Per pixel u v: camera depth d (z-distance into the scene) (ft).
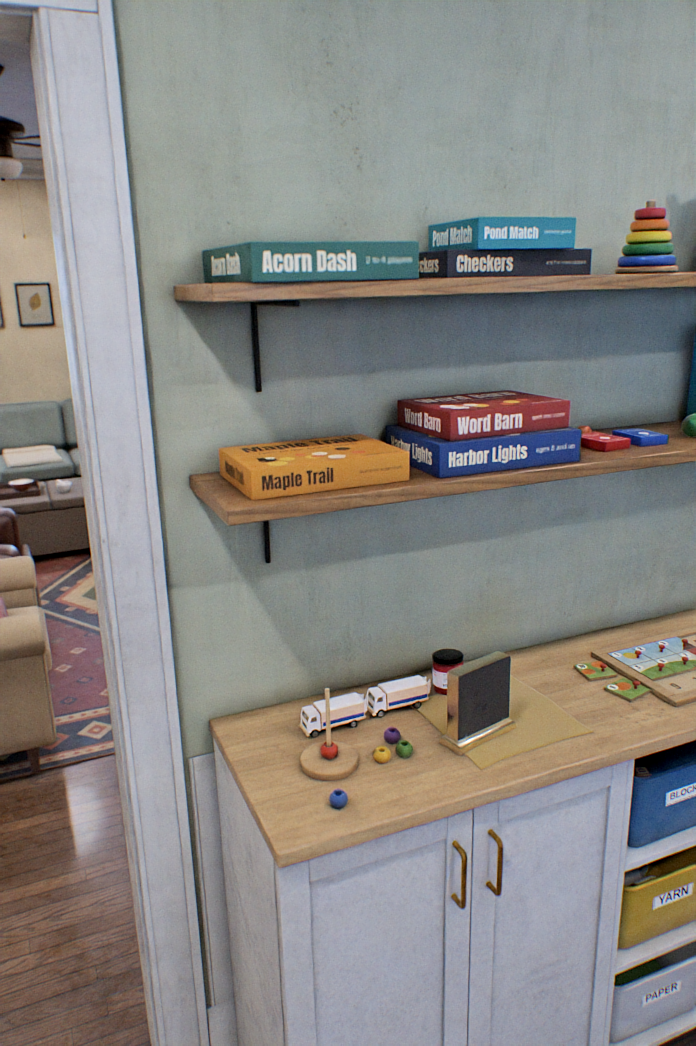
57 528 17.162
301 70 4.423
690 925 5.711
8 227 21.382
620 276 4.544
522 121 5.022
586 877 5.044
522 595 6.004
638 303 5.737
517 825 4.681
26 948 7.170
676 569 6.579
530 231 4.409
